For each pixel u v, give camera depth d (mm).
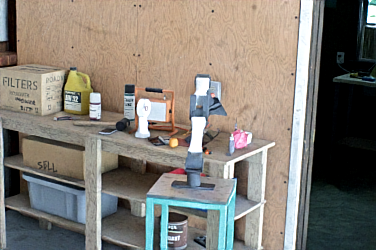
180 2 3929
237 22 3743
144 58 4139
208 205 2968
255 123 3783
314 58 3584
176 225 3735
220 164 3312
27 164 4251
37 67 4352
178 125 4024
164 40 4035
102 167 4159
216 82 3841
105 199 4186
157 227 4088
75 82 4198
